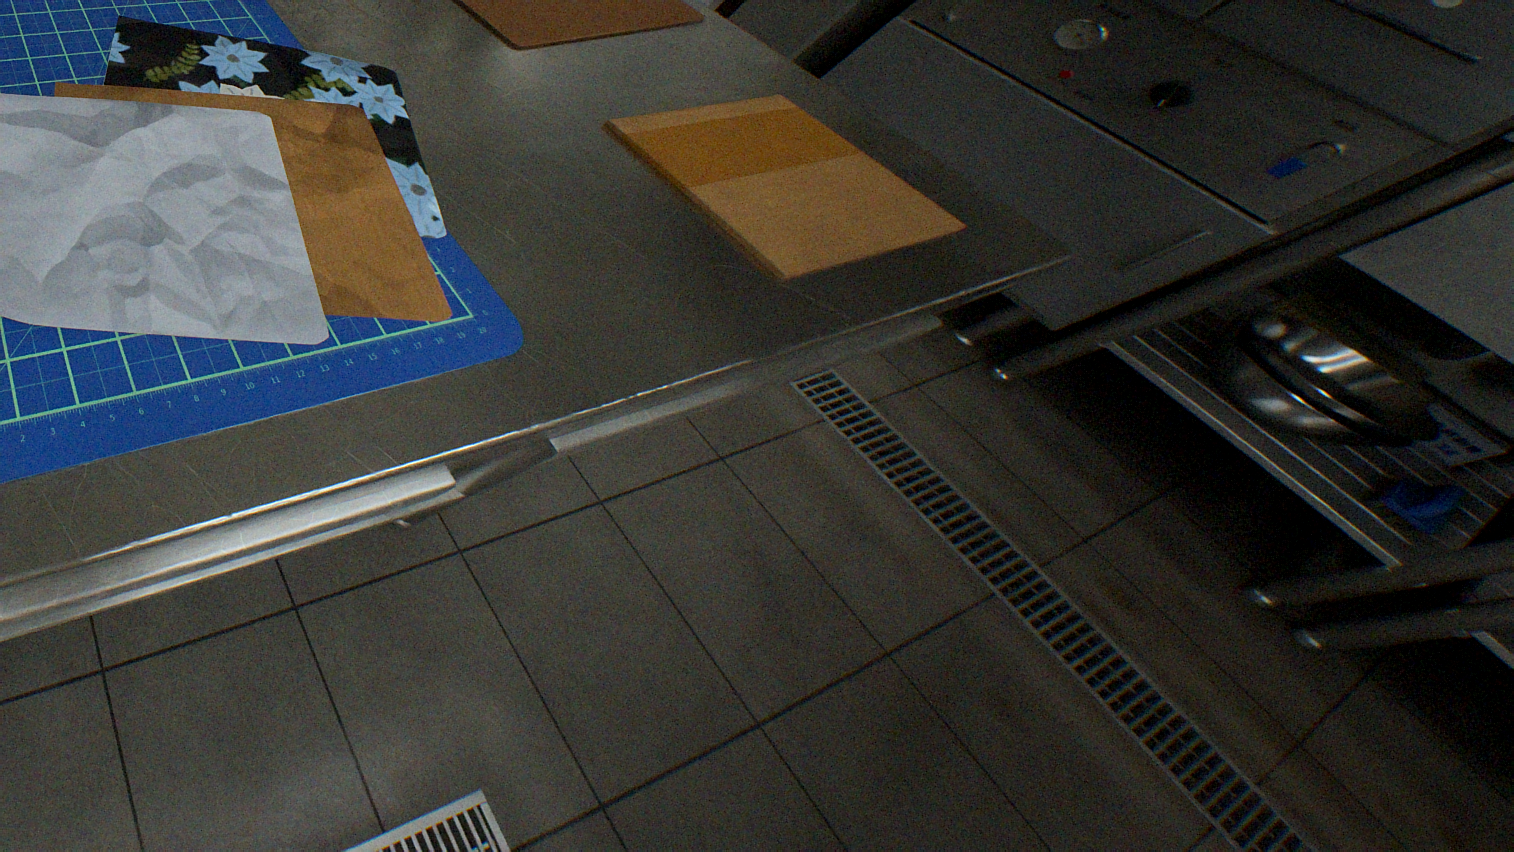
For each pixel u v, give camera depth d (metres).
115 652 0.855
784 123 0.435
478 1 0.519
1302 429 0.964
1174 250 1.015
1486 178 0.777
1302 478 0.949
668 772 0.804
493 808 0.770
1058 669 0.908
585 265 0.336
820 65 1.510
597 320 0.312
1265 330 1.056
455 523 1.004
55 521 0.231
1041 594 0.982
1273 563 1.035
